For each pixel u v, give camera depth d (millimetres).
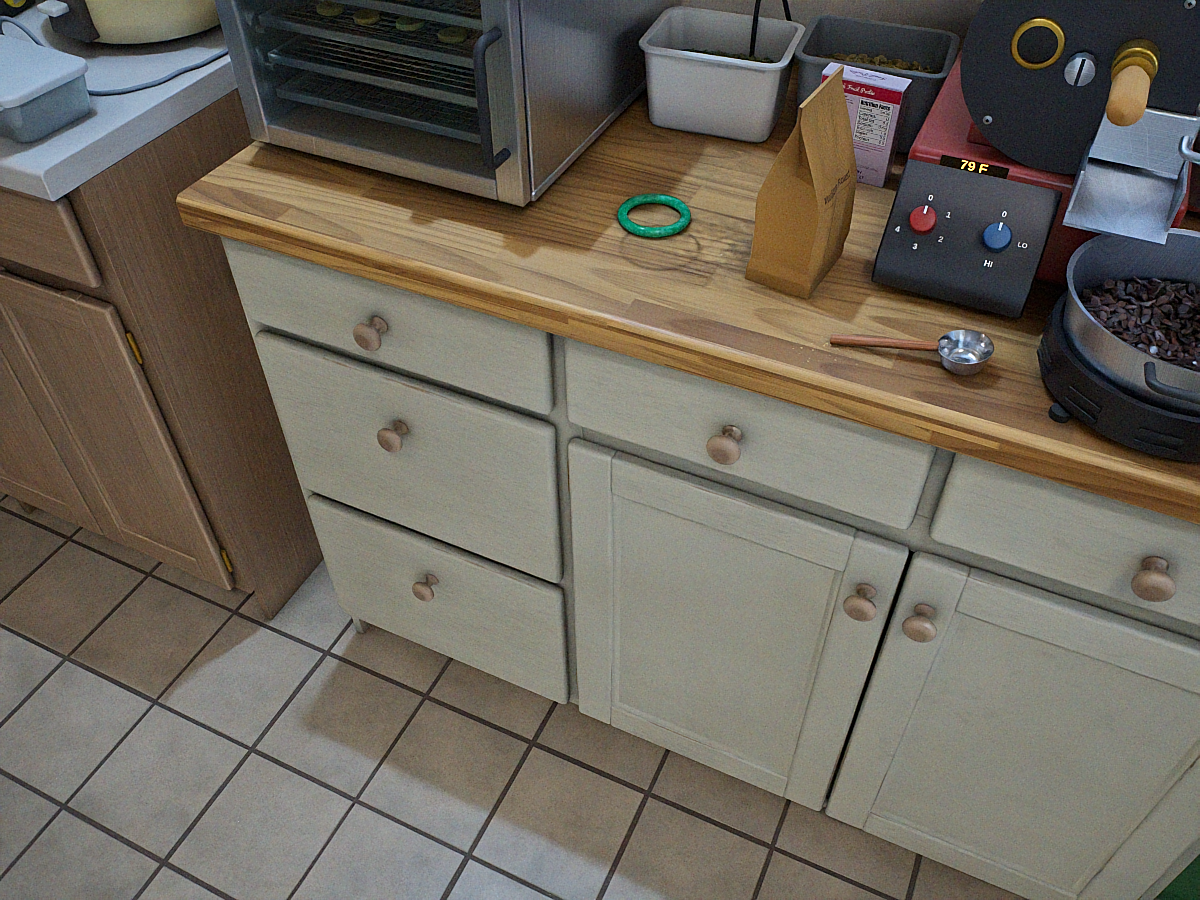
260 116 1104
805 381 868
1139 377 752
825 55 1189
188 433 1430
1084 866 1218
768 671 1236
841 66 876
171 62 1285
